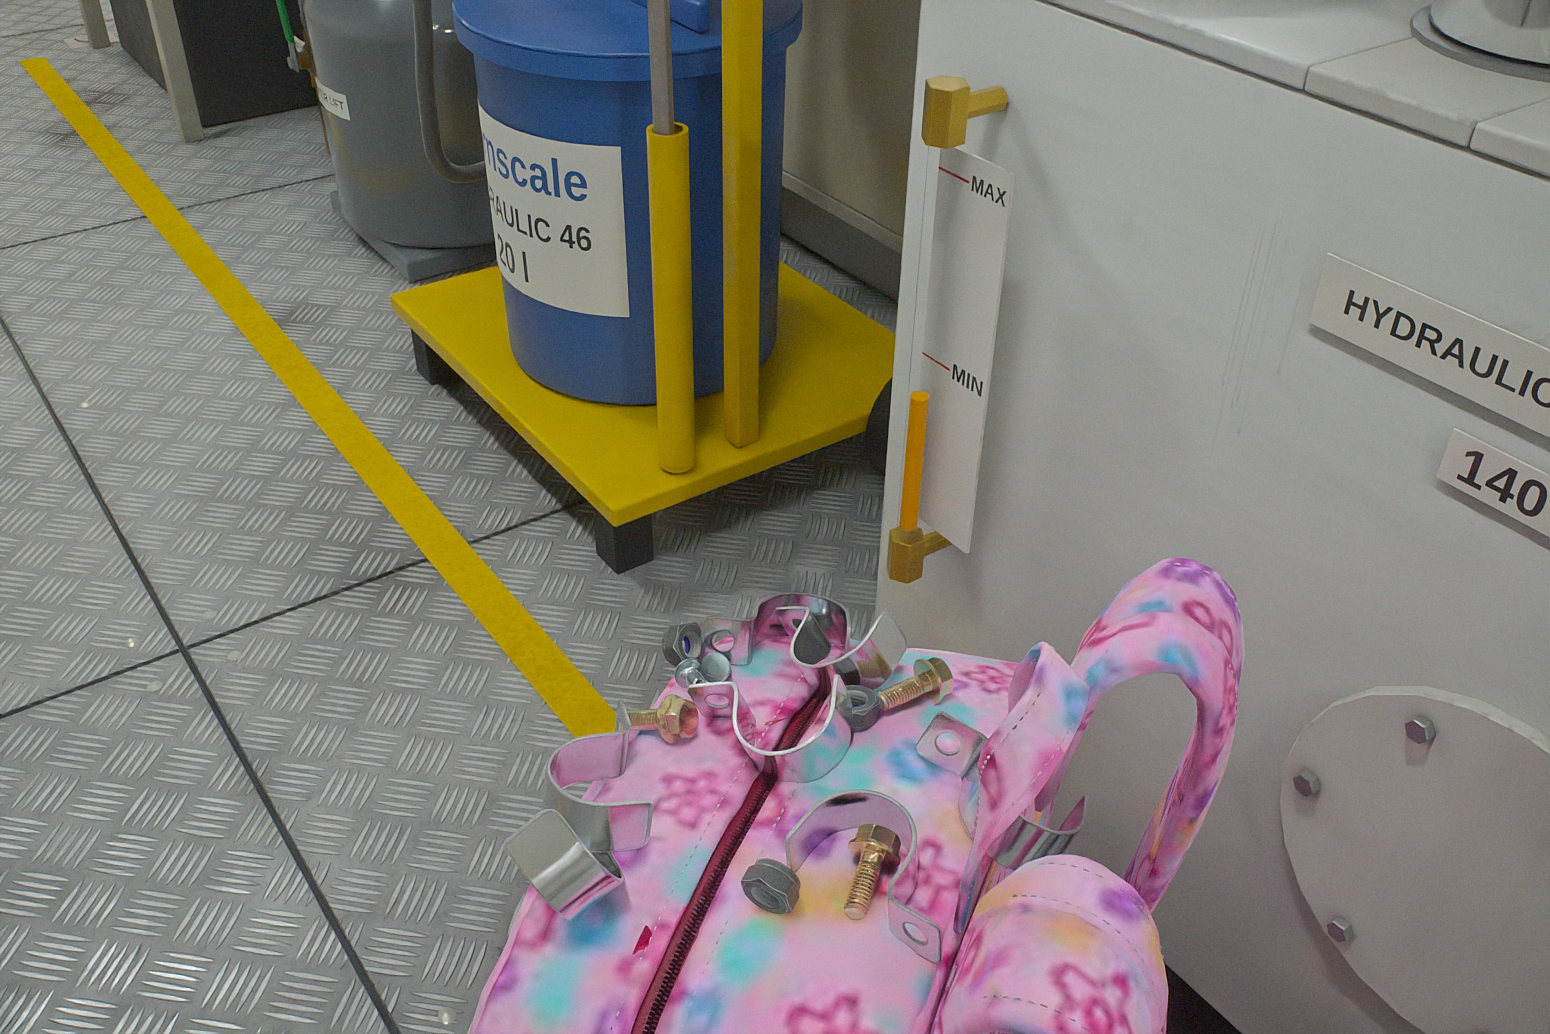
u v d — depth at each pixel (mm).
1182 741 718
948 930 442
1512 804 557
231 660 1169
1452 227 505
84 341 1598
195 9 2040
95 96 2234
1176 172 600
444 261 1735
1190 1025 869
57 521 1321
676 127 1083
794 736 522
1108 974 360
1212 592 483
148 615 1214
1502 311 501
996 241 671
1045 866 389
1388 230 527
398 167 1670
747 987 434
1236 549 644
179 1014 899
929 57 703
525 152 1202
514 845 440
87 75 2312
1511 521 525
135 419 1467
